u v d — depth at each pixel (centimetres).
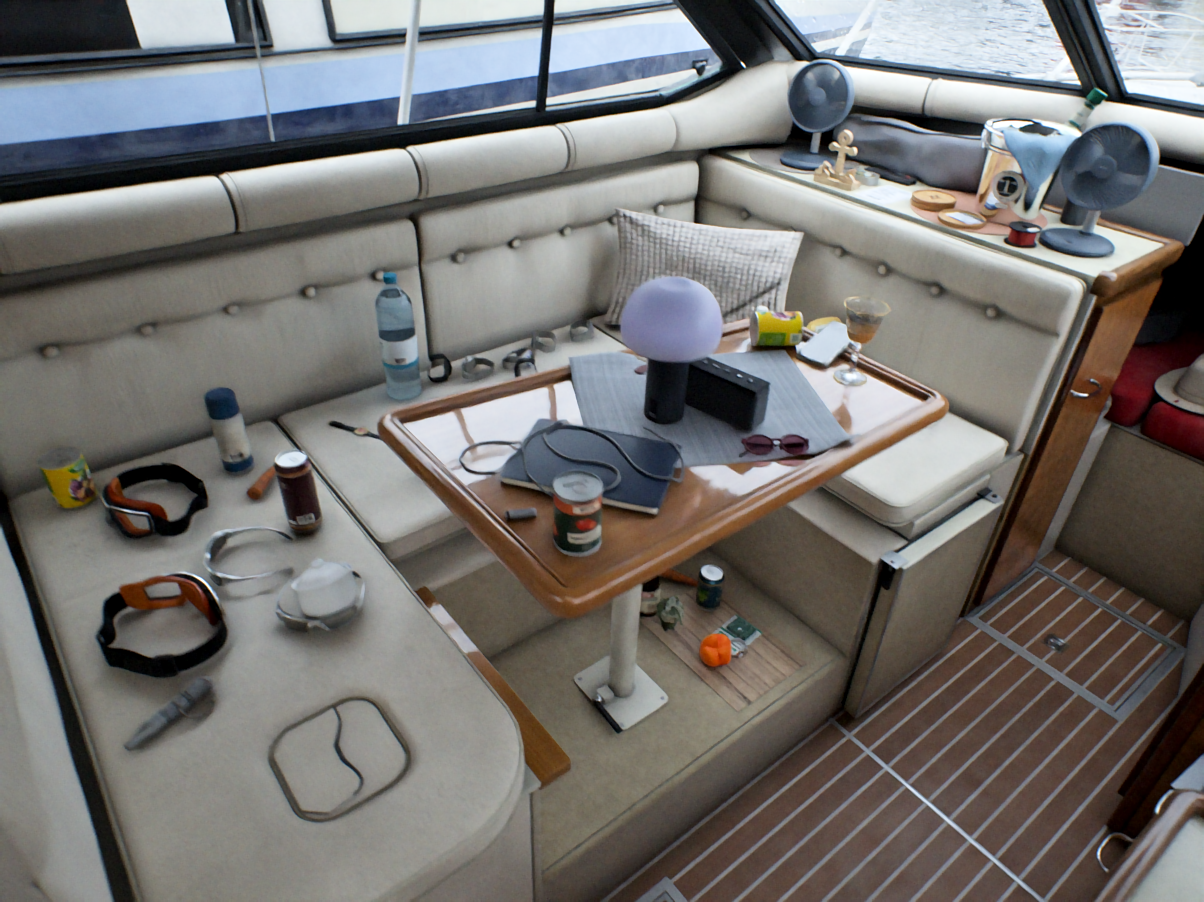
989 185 207.7
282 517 170.4
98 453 181.9
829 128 239.8
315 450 189.8
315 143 187.4
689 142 244.0
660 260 234.2
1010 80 229.6
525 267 230.4
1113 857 187.8
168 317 177.9
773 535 208.5
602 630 206.4
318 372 204.9
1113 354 208.9
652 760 176.7
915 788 199.5
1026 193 203.7
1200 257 309.3
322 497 175.9
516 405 160.5
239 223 176.3
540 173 218.0
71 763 115.3
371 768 125.4
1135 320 206.7
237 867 110.9
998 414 206.4
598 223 242.1
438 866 113.8
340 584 142.8
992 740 211.6
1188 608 246.7
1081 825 193.7
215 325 185.2
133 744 123.8
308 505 161.3
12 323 160.4
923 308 213.5
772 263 226.5
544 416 157.6
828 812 193.5
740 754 187.5
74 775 112.5
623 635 176.8
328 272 194.8
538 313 240.8
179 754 124.2
